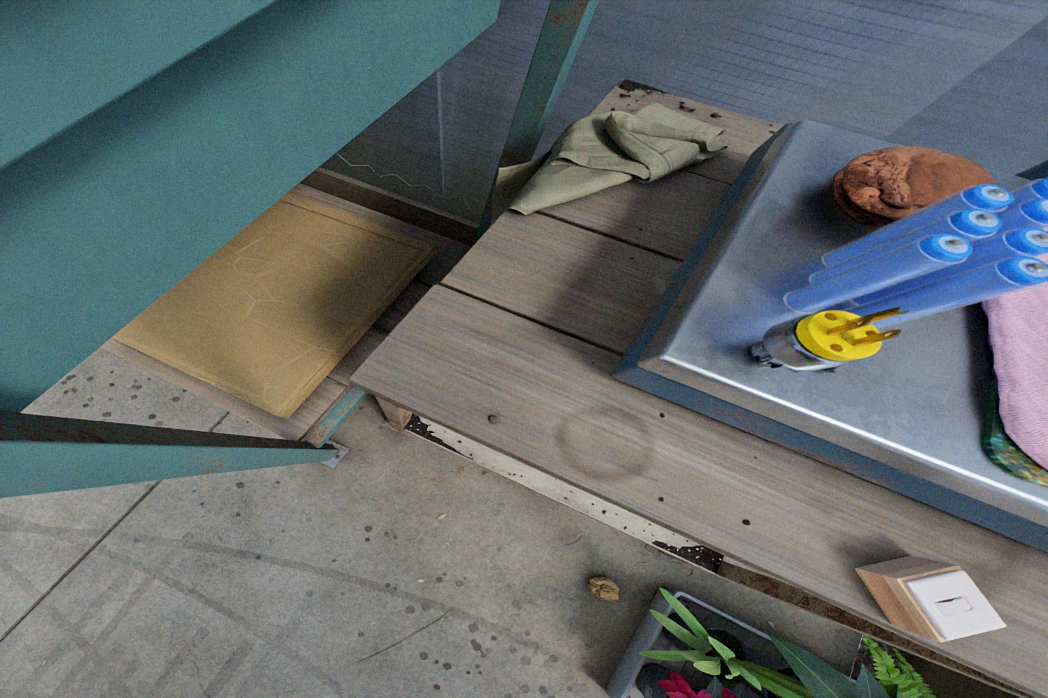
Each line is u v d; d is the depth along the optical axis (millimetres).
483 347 305
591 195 366
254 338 669
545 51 399
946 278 192
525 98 454
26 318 157
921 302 189
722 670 639
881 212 231
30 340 164
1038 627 233
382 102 254
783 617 749
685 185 371
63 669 718
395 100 264
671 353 216
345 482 846
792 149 277
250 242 749
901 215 228
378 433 887
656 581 772
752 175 297
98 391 926
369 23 203
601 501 683
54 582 772
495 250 342
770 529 254
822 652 727
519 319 315
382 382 294
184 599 761
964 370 212
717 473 268
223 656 725
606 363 300
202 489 840
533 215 357
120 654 727
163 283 202
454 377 295
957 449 195
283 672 716
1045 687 222
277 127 197
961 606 215
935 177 234
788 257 241
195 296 703
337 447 870
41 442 160
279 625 744
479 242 345
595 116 389
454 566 783
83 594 764
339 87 214
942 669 675
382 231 761
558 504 828
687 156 356
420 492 837
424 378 295
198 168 176
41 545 798
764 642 730
